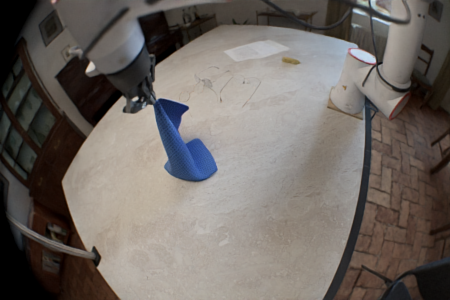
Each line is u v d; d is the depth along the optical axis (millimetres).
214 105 626
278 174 445
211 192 427
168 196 424
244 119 570
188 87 722
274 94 637
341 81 506
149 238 348
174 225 374
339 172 430
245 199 411
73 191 421
